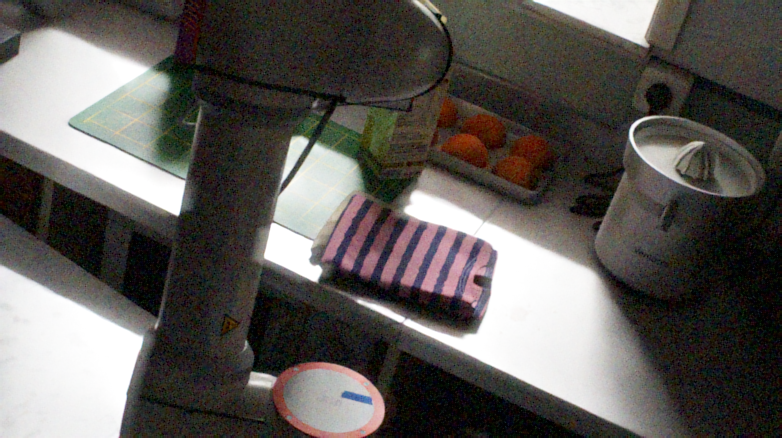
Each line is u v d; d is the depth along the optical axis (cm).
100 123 189.4
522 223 195.7
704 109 207.4
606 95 213.1
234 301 129.5
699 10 200.6
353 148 200.7
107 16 216.4
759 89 202.4
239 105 120.6
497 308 177.1
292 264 173.9
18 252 176.5
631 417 165.2
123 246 202.6
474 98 221.1
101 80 199.6
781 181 207.6
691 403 170.5
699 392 172.8
